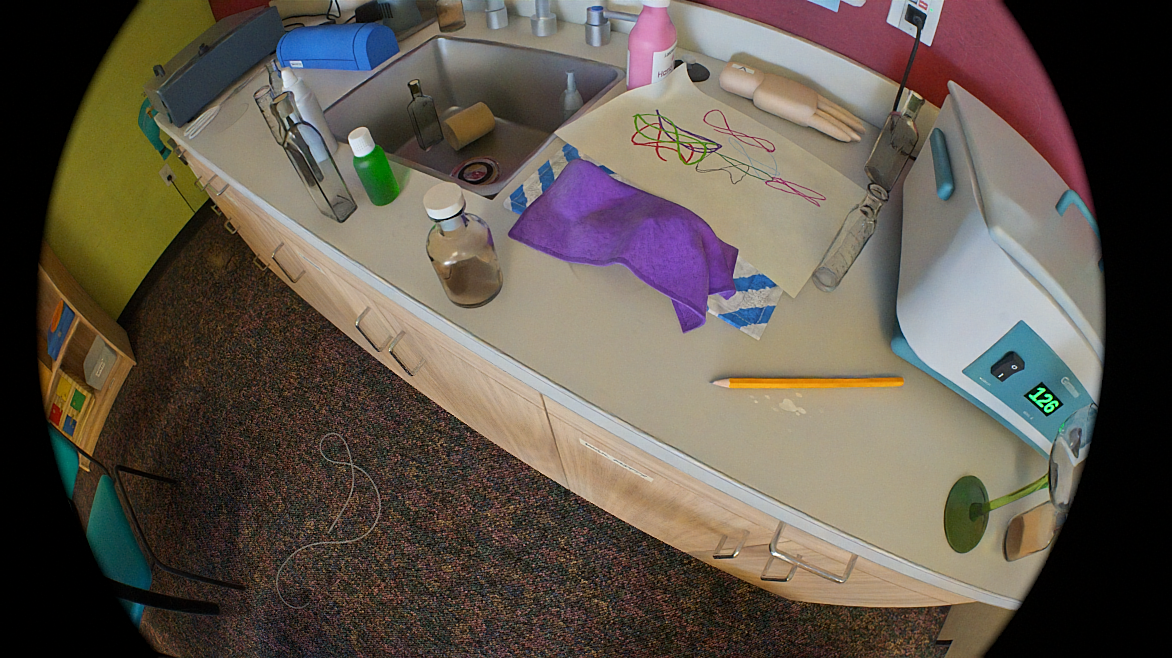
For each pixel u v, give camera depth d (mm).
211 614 704
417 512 1101
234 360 1363
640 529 968
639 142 444
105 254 1211
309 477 1145
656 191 404
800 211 388
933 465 257
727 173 416
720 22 508
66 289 869
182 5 967
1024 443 244
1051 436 185
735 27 501
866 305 337
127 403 1254
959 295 211
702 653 867
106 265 1237
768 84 465
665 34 422
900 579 329
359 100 586
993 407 233
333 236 404
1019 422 216
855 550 254
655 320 339
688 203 395
